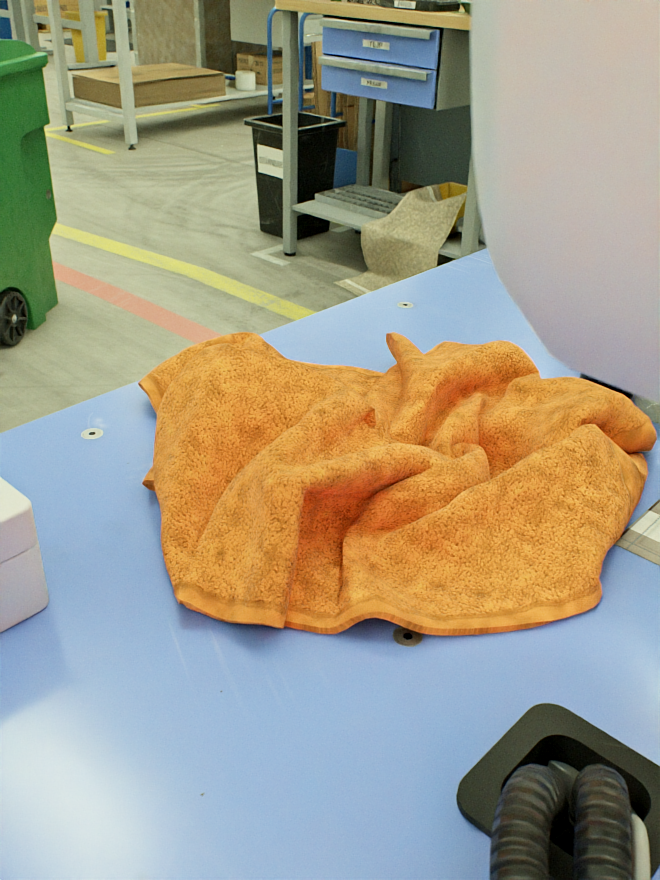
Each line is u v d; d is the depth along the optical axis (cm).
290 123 308.9
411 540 44.8
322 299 297.2
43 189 269.1
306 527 45.1
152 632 40.4
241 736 35.4
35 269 264.6
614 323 19.4
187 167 453.2
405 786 33.5
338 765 34.3
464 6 247.7
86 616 41.3
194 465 46.3
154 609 41.8
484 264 86.4
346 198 326.8
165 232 357.1
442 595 42.5
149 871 30.3
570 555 42.8
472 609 41.7
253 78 550.8
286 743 35.1
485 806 32.4
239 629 40.8
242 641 40.1
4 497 39.2
